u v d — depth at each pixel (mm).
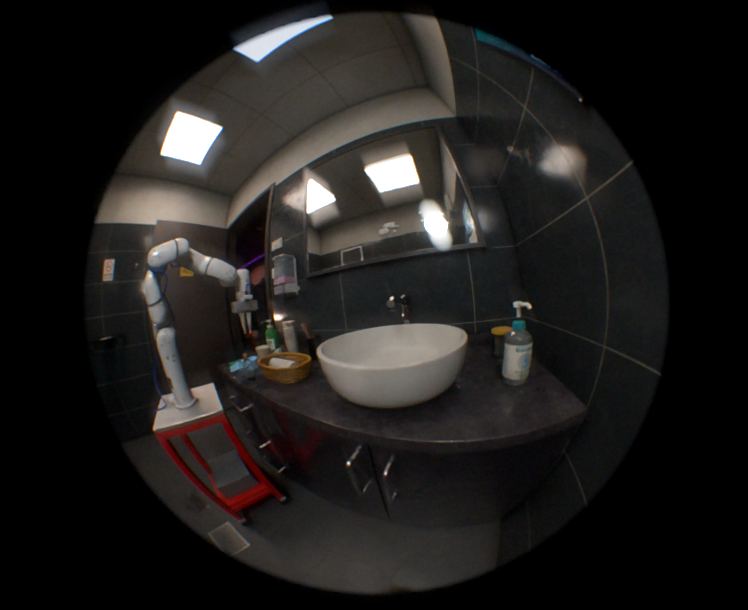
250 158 985
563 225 208
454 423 232
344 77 403
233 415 1067
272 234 1028
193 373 889
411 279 703
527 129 145
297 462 389
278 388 420
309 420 298
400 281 720
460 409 267
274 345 818
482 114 280
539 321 402
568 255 218
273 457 483
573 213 156
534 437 134
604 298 111
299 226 920
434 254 659
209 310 1188
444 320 663
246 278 609
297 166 929
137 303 409
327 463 319
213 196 1161
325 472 333
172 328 331
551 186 194
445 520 193
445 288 654
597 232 101
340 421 283
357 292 798
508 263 545
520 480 131
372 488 274
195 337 998
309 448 336
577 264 190
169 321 329
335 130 793
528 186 295
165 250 239
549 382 224
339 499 349
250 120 533
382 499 270
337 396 386
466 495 180
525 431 145
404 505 243
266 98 387
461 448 184
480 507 157
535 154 185
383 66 314
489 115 248
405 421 268
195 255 391
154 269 211
